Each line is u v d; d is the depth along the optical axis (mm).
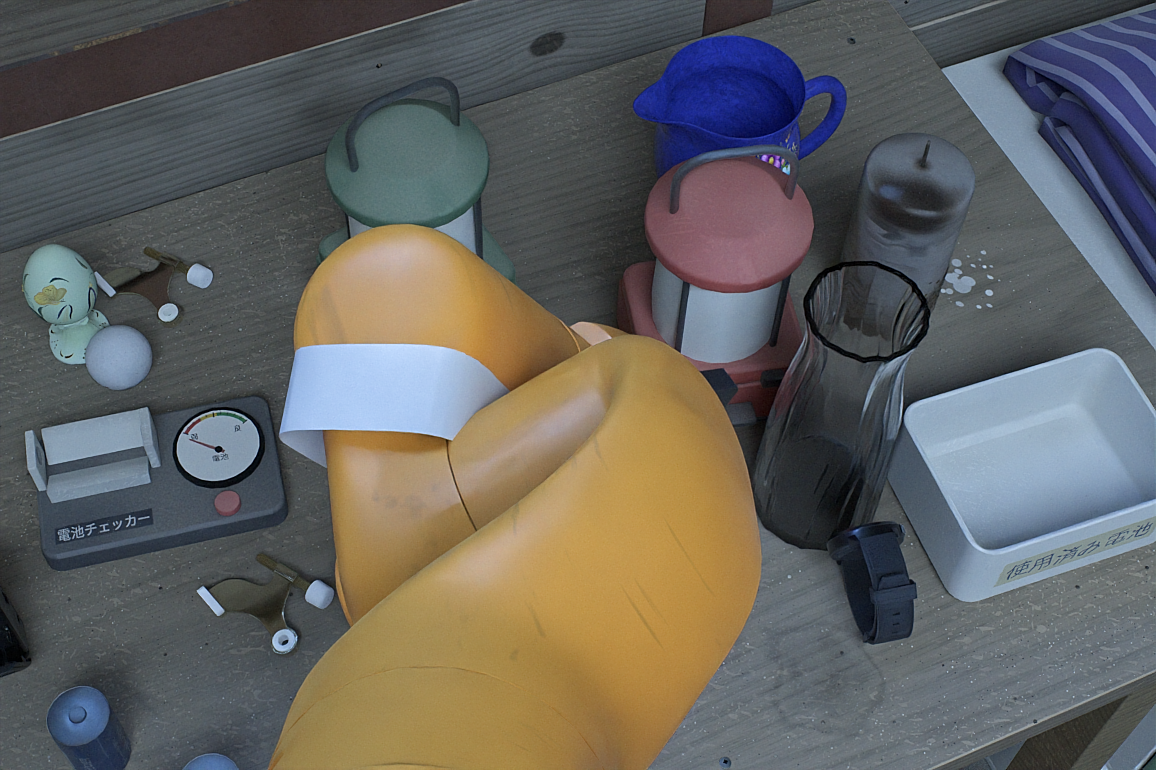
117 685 961
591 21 1213
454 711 350
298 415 544
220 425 1030
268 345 1098
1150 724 1420
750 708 955
